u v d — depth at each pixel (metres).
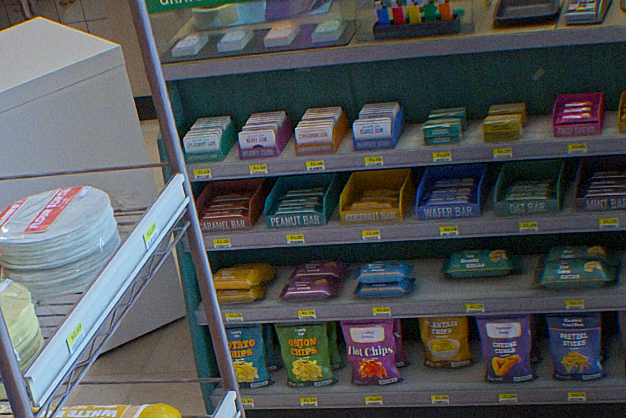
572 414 3.662
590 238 3.644
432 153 3.514
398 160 3.557
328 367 3.865
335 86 3.697
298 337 3.843
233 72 3.720
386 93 3.657
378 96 3.668
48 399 1.790
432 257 3.833
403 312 3.686
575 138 3.375
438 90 3.603
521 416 3.719
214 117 3.843
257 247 3.776
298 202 3.757
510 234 3.506
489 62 3.518
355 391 3.827
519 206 3.488
